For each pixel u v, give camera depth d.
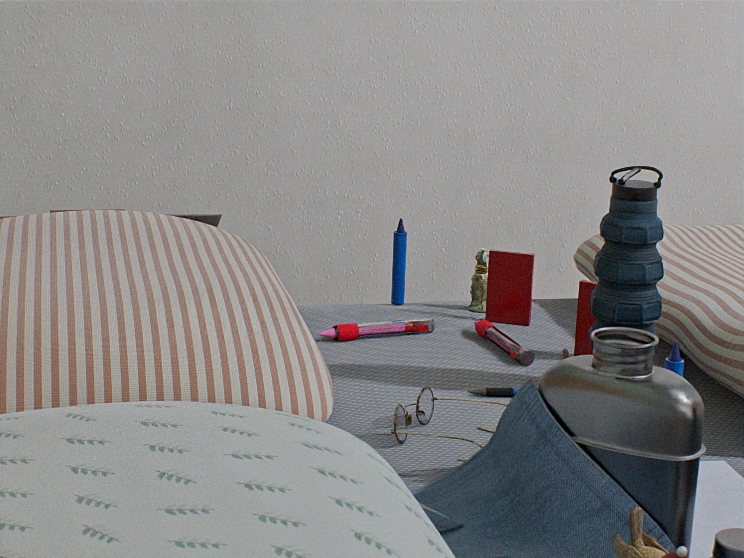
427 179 2.569
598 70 2.586
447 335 1.887
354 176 2.540
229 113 2.468
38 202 2.438
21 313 1.415
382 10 2.480
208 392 1.357
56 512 0.967
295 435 1.119
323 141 2.514
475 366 1.770
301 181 2.523
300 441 1.106
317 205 2.539
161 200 2.480
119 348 1.374
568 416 1.238
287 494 1.001
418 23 2.498
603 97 2.600
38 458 1.055
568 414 1.238
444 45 2.517
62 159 2.429
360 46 2.487
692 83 2.629
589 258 2.023
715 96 2.644
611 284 1.636
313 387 1.406
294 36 2.459
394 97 2.521
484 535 1.303
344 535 0.946
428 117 2.542
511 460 1.302
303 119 2.497
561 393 1.239
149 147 2.454
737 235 2.026
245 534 0.934
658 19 2.586
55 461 1.051
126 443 1.086
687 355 1.713
